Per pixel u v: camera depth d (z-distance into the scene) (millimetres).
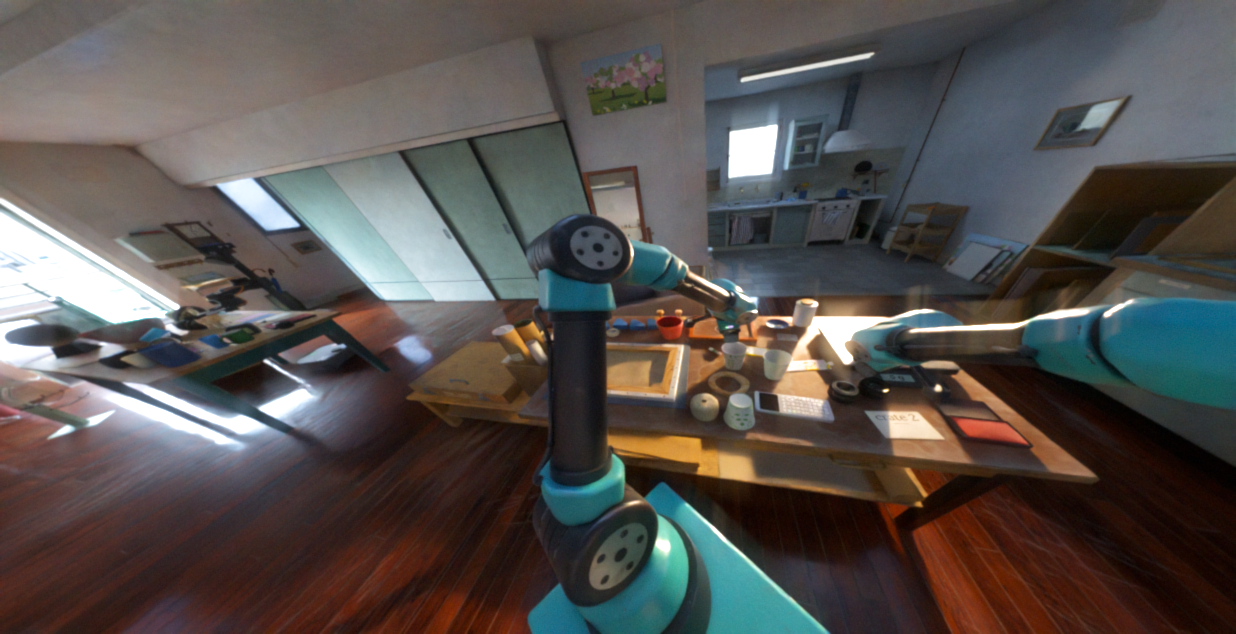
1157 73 1595
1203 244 1136
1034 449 570
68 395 2454
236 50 1517
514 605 881
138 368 1416
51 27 1136
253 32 1392
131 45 1225
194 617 939
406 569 1000
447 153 2376
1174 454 1076
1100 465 1068
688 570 377
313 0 1234
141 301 3880
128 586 1044
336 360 2359
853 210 3815
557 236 285
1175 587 770
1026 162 2265
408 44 1646
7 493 1515
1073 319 208
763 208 4021
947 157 3030
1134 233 1271
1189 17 1487
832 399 745
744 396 678
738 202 4511
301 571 1029
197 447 1684
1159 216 1222
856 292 2658
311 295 4148
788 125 3735
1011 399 1382
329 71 1845
